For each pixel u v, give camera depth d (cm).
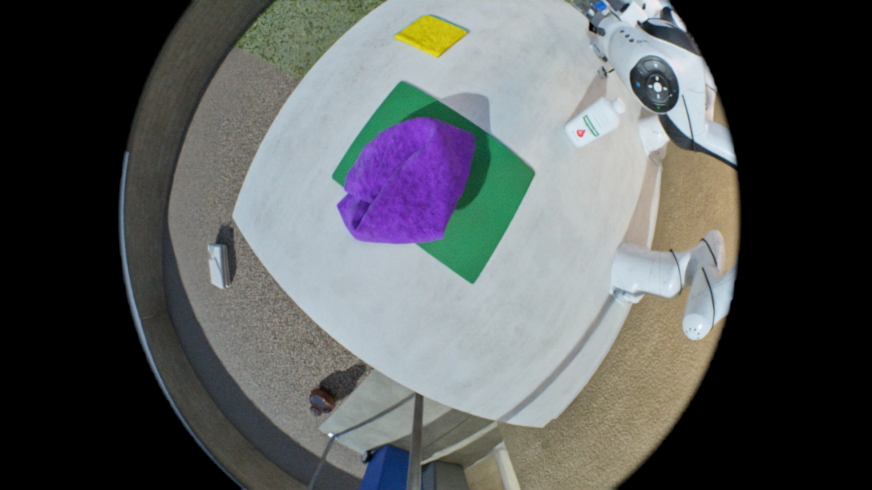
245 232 37.8
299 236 37.7
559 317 36.9
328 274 37.5
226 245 119.4
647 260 25.3
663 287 17.9
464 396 36.3
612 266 36.9
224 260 114.4
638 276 27.2
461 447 112.1
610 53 11.0
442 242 37.3
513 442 47.6
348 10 128.6
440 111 38.2
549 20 40.3
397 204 30.7
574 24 40.5
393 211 30.6
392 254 37.6
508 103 38.7
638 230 37.5
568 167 38.2
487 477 82.5
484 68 39.0
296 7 131.7
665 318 23.9
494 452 111.0
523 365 36.5
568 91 39.0
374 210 30.0
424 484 79.5
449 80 38.9
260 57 128.1
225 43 119.3
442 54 39.2
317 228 37.8
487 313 37.1
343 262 37.5
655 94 6.8
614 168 38.2
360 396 115.2
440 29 38.6
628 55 7.3
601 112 24.8
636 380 22.1
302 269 37.5
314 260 37.6
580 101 38.9
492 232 37.3
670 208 38.2
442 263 37.2
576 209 37.8
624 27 6.8
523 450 39.6
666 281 17.2
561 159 38.2
